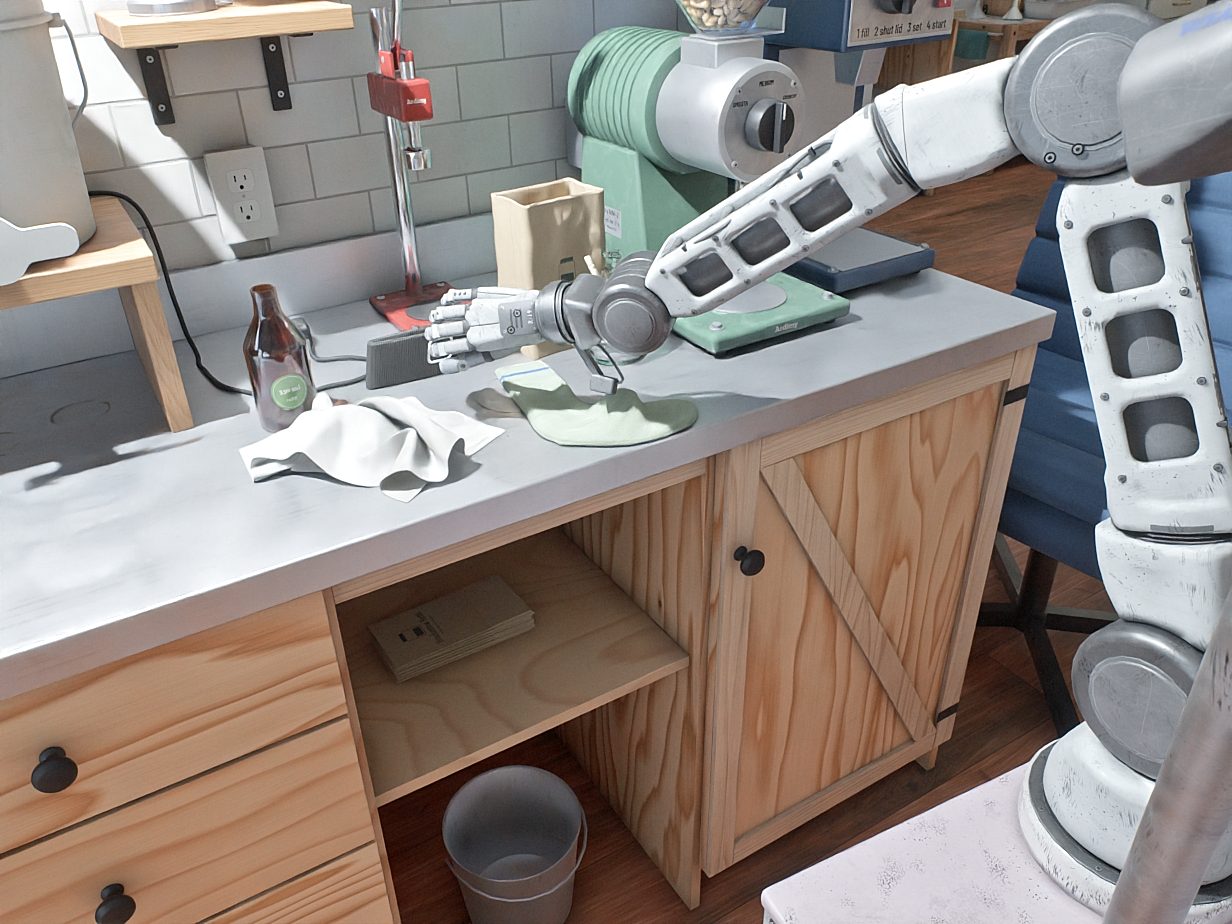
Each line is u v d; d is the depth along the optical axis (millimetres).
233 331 1290
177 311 1212
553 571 1430
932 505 1336
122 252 948
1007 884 838
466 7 1294
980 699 1877
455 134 1361
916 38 1230
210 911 969
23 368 1187
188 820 907
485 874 1569
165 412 1042
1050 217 1947
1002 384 1299
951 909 819
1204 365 663
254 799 937
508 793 1544
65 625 758
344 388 1122
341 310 1346
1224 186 1704
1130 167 350
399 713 1186
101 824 860
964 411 1279
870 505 1260
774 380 1102
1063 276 1925
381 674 1248
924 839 881
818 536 1215
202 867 940
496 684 1225
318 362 1191
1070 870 815
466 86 1340
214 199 1218
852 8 1156
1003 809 906
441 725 1166
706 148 1123
